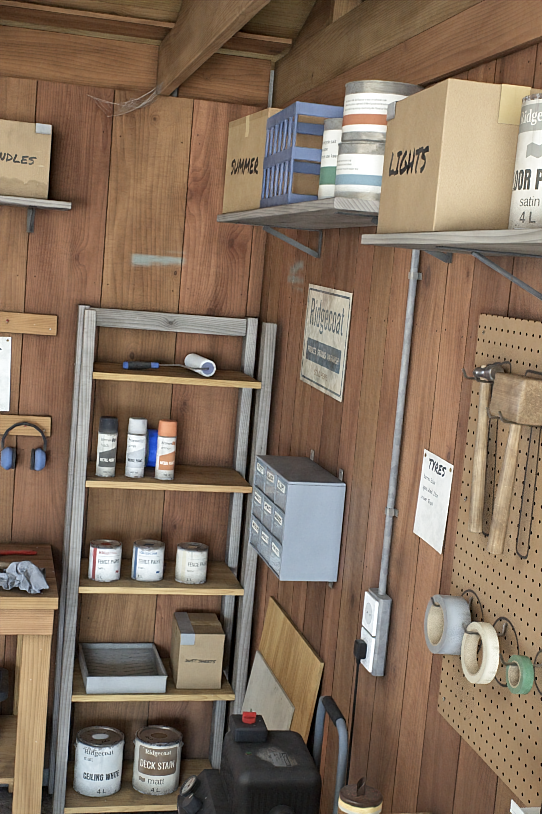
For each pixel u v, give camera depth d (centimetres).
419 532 248.0
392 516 264.1
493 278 218.3
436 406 243.2
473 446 216.8
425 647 242.0
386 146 209.6
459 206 180.1
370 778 271.4
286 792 251.5
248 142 314.1
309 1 378.7
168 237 402.8
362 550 286.4
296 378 359.0
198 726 431.8
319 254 339.0
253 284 412.2
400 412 260.8
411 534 253.6
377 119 226.6
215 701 426.9
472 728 210.4
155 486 377.4
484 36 223.9
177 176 400.5
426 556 244.2
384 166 210.1
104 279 399.8
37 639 352.6
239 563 428.3
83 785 395.6
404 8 278.2
